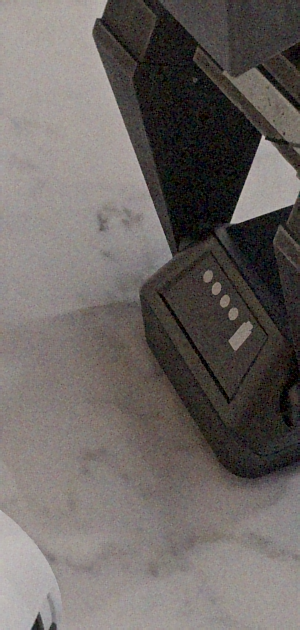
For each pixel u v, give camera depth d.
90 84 0.643
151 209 0.598
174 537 0.500
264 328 0.505
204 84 0.511
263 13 0.358
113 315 0.560
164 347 0.534
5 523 0.424
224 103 0.521
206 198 0.542
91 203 0.597
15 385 0.535
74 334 0.553
